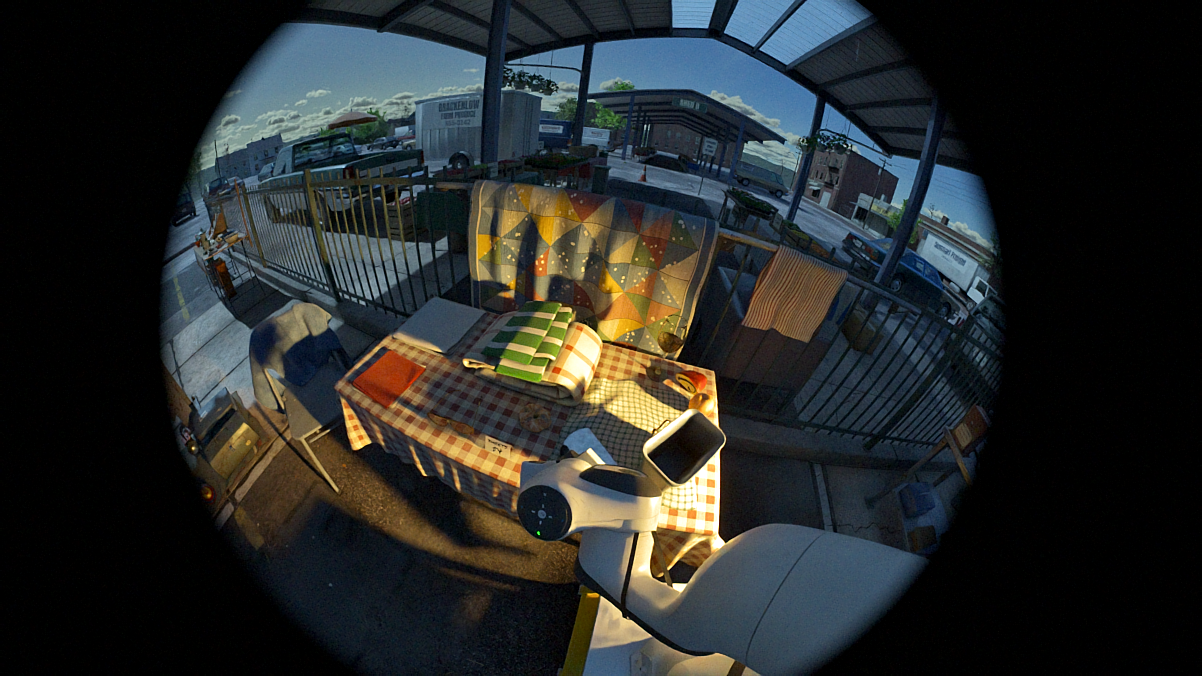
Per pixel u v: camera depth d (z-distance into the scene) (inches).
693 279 37.77
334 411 37.00
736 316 56.88
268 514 28.38
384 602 26.08
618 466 14.67
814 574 3.36
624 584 9.12
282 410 36.05
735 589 4.42
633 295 42.31
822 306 33.81
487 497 29.56
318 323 39.99
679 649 5.19
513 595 33.14
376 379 31.37
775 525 5.89
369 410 27.88
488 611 30.01
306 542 28.44
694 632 4.71
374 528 36.45
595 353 37.80
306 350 40.75
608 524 11.11
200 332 56.18
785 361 58.19
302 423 33.11
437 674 18.51
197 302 68.92
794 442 56.72
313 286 86.76
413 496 44.05
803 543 4.40
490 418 30.52
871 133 198.84
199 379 42.02
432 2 116.69
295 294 87.24
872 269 33.58
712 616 4.40
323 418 35.28
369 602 25.01
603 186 40.59
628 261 39.17
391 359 34.57
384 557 32.74
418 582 31.12
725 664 6.57
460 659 21.86
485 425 29.67
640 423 32.31
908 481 45.59
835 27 90.71
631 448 29.47
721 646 3.73
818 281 32.58
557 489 11.33
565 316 39.08
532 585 35.12
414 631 23.70
